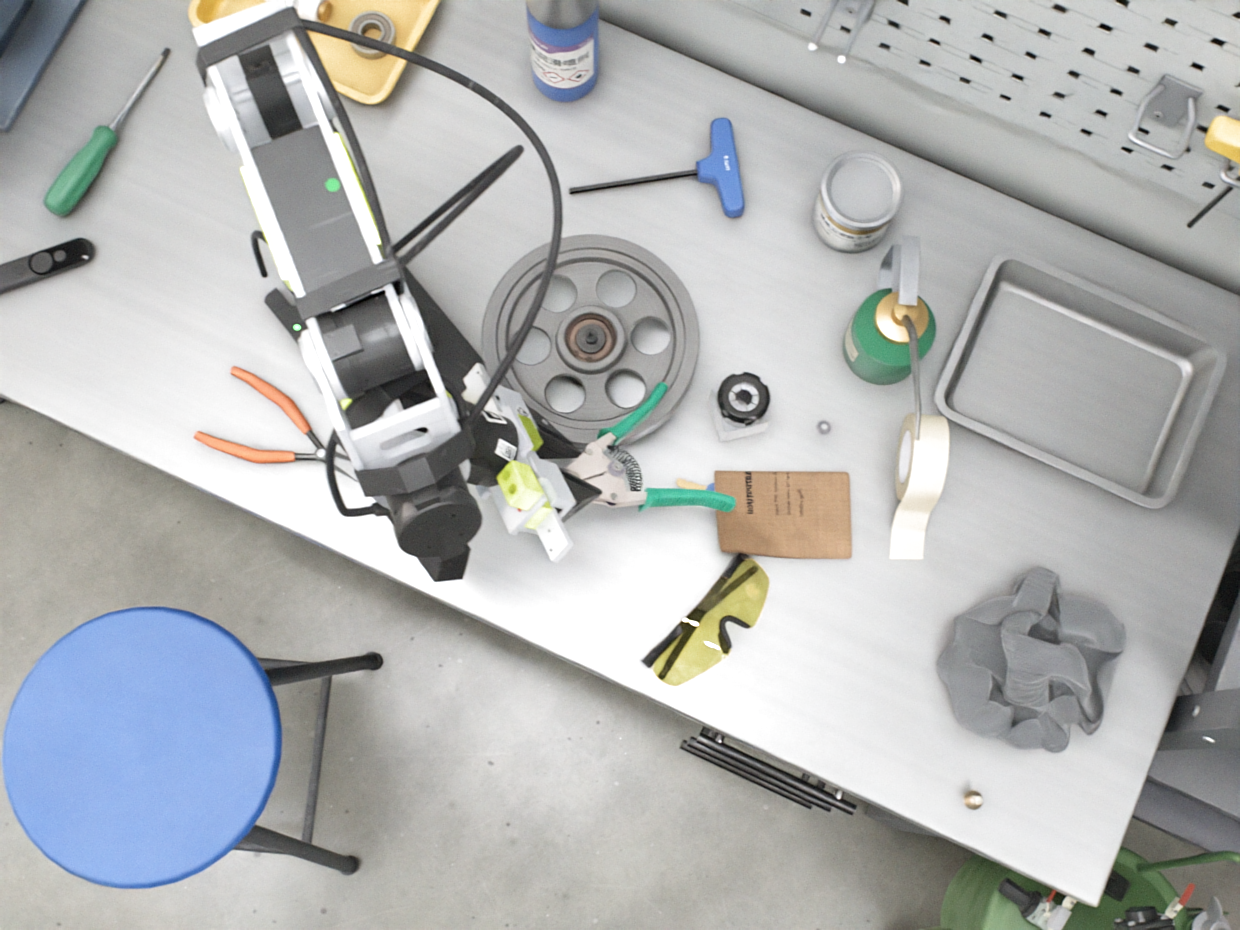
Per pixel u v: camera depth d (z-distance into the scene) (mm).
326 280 996
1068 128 1280
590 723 2184
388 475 998
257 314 1419
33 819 1562
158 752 1579
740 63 1470
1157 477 1388
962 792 1339
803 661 1360
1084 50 1201
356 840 2144
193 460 1389
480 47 1479
